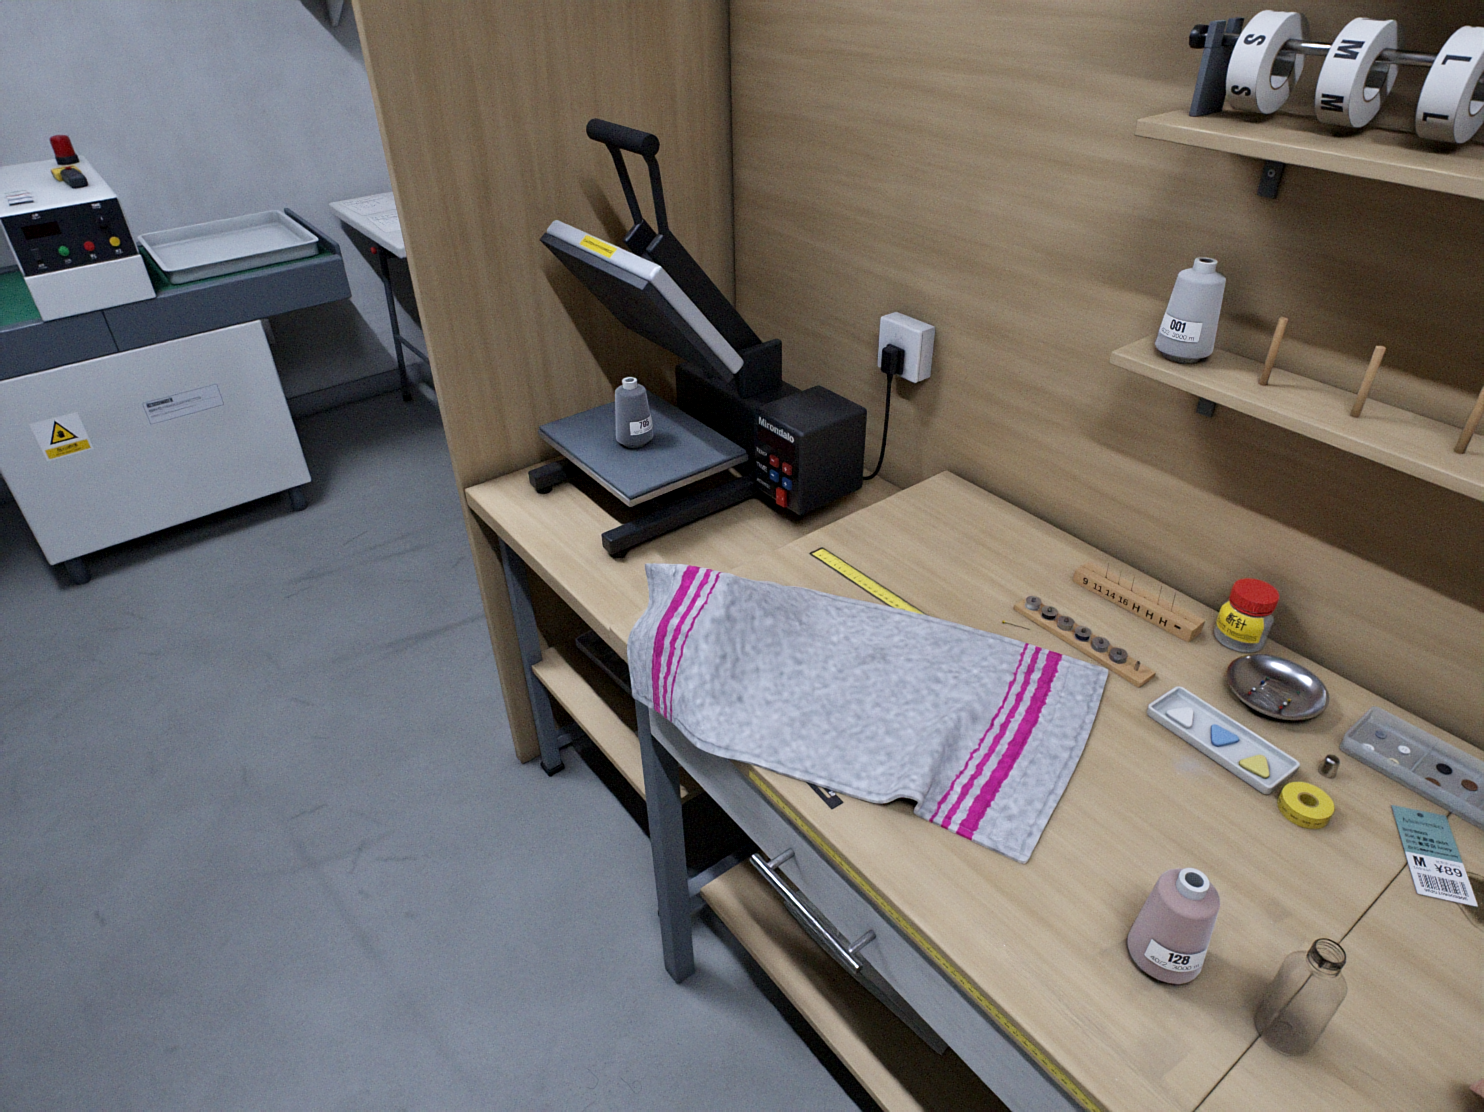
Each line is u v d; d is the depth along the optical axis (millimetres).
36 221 2238
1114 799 985
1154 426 1223
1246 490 1153
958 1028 893
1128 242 1159
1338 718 1072
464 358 1584
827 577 1312
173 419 2623
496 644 1905
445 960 1719
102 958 1733
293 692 2311
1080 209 1195
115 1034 1615
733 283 1858
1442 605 1018
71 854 1926
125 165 2877
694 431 1605
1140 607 1221
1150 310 1169
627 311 1504
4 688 2342
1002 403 1414
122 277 2396
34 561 2798
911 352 1478
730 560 1488
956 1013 885
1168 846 935
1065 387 1313
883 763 1027
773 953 1471
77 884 1866
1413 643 1057
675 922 1572
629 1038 1595
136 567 2761
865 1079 1311
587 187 1580
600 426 1628
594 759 2113
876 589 1286
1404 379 969
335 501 3040
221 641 2476
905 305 1501
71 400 2452
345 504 3024
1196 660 1157
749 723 1079
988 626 1219
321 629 2508
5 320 2377
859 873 927
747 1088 1524
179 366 2572
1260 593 1139
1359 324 985
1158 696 1107
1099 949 846
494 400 1654
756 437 1525
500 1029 1612
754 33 1551
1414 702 1080
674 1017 1623
